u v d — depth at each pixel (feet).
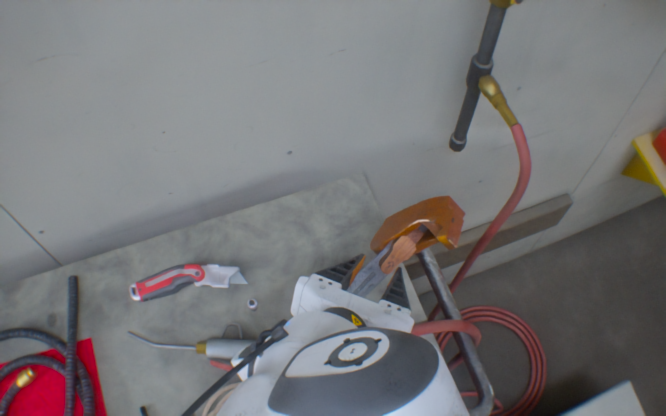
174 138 2.257
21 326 2.257
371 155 2.940
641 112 3.742
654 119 3.964
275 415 1.036
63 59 1.672
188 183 2.571
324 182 3.013
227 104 2.199
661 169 3.987
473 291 5.711
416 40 2.253
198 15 1.753
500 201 4.208
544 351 5.359
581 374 5.213
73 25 1.574
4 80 1.626
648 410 4.958
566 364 5.277
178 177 2.502
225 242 2.477
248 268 2.414
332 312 1.545
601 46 2.756
